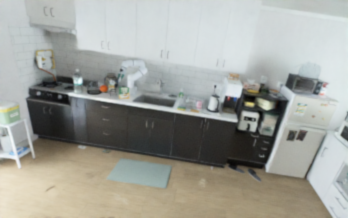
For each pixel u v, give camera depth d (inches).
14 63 91.54
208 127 98.83
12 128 95.88
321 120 94.98
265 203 91.33
